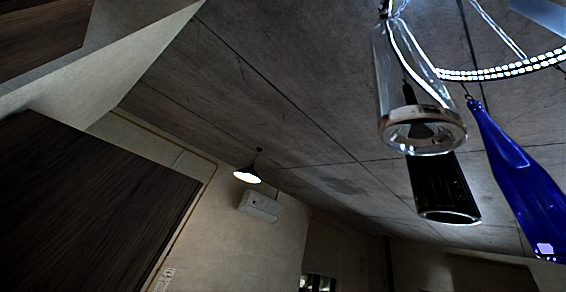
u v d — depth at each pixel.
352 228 4.838
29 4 0.286
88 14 0.400
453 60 0.932
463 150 1.460
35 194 0.455
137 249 0.549
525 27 0.766
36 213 0.447
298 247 3.377
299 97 1.384
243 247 2.670
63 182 0.492
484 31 0.807
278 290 2.833
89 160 0.539
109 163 0.567
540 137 1.197
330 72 1.148
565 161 1.317
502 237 2.891
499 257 3.682
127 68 0.987
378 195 2.613
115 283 0.498
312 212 3.950
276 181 3.108
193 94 1.645
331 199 3.245
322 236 3.908
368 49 0.982
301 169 2.468
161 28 0.811
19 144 0.462
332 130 1.624
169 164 2.352
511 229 2.550
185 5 0.810
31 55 0.380
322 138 1.760
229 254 2.506
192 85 1.547
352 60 1.052
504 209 2.116
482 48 0.862
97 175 0.541
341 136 1.667
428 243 4.349
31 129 0.483
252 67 1.252
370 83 1.149
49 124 0.508
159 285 1.924
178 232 2.187
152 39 0.857
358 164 2.016
